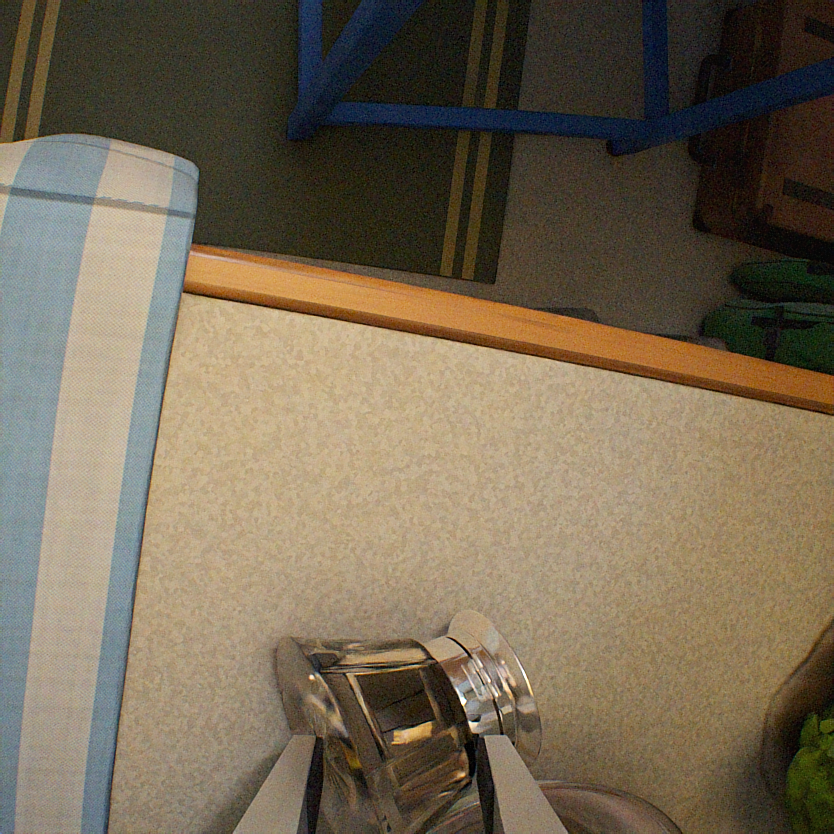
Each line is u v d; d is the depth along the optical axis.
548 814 0.224
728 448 0.345
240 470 0.297
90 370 0.277
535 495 0.326
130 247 0.272
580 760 0.346
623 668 0.345
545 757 0.341
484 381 0.315
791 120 1.137
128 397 0.282
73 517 0.281
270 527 0.302
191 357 0.288
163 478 0.290
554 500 0.328
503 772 0.248
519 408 0.320
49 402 0.275
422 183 1.183
